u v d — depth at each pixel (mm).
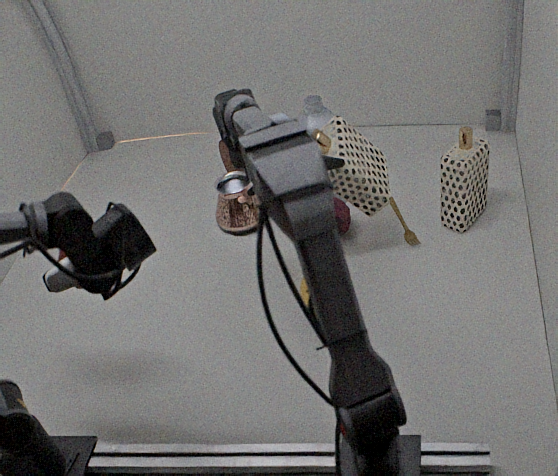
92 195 1387
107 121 1503
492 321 1072
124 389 995
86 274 726
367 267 1177
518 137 1425
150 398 981
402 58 1404
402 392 974
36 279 1197
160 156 1479
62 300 1147
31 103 1266
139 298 1138
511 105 1446
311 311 681
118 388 997
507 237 1224
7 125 1193
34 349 1065
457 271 1162
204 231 1265
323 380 995
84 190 1406
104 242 718
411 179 1368
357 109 1498
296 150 648
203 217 1298
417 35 1364
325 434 925
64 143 1412
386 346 1041
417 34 1362
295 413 953
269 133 678
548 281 1027
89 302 1138
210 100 1478
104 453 866
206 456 864
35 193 1308
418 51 1391
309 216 631
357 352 683
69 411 969
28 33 1259
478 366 1005
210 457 863
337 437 692
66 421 956
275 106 1494
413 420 937
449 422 933
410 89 1459
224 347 1049
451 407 951
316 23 1343
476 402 956
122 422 951
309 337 1059
